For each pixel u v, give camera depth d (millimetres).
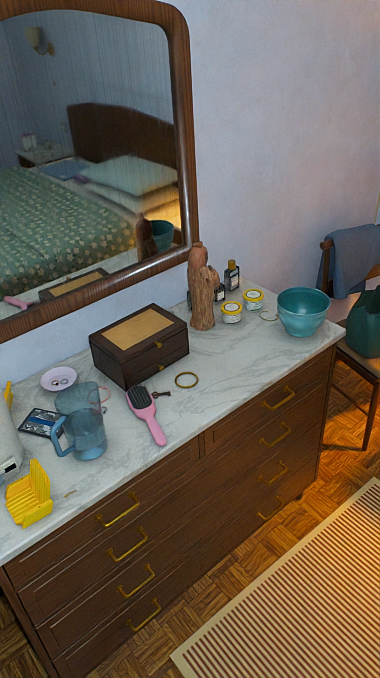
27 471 1220
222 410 1346
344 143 2027
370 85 1974
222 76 1509
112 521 1203
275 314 1688
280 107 1716
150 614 1624
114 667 1657
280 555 1930
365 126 2067
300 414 1686
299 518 2052
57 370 1494
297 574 1862
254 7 1477
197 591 1839
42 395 1434
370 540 1952
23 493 1159
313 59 1718
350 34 1781
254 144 1713
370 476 2195
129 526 1324
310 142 1892
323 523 2022
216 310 1728
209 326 1632
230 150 1656
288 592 1811
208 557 1707
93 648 1477
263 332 1612
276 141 1774
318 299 1604
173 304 1796
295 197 1976
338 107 1908
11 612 1818
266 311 1703
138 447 1259
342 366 2782
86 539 1238
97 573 1330
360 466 2239
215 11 1401
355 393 2608
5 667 1675
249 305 1697
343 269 2102
